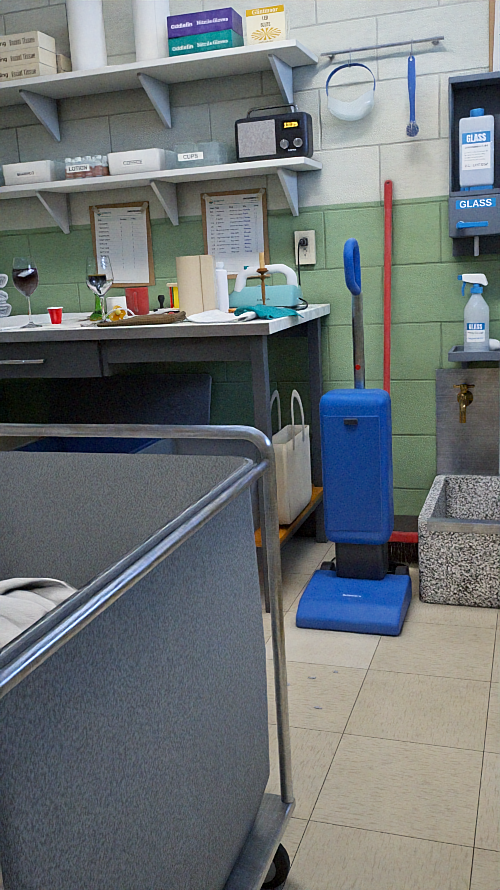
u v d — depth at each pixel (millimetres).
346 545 2522
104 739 834
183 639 1022
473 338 2705
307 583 2742
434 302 2862
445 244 2808
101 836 826
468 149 2606
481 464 2929
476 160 2606
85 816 798
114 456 1369
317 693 2051
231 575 1183
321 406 2413
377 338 2952
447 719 1904
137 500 1374
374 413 2362
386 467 2408
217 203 3019
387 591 2443
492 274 2782
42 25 3087
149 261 3155
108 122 3090
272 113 2893
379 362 2969
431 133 2744
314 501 2927
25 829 705
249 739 1261
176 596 1004
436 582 2507
